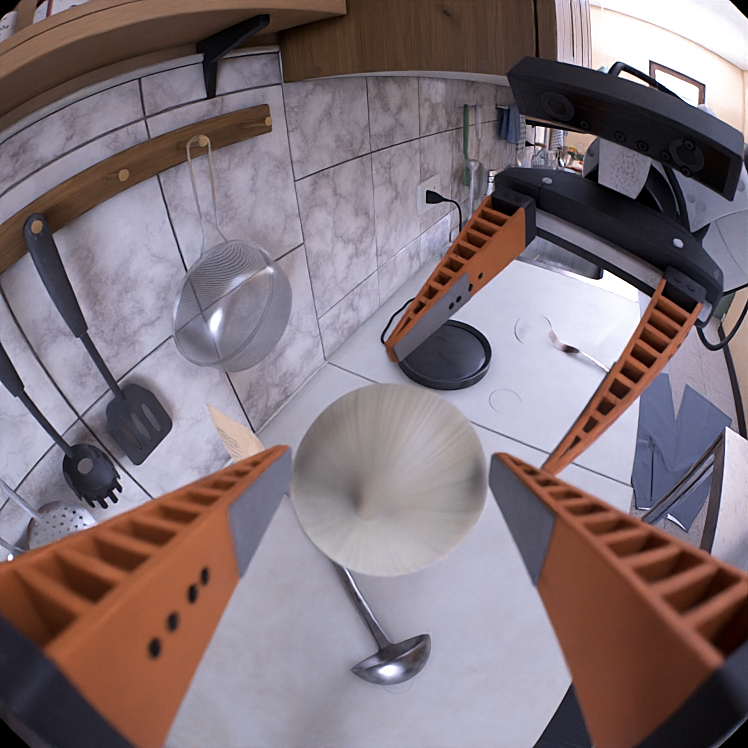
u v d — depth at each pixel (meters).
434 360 0.680
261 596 0.404
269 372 0.580
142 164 0.264
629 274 0.160
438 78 0.667
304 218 0.520
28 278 0.213
